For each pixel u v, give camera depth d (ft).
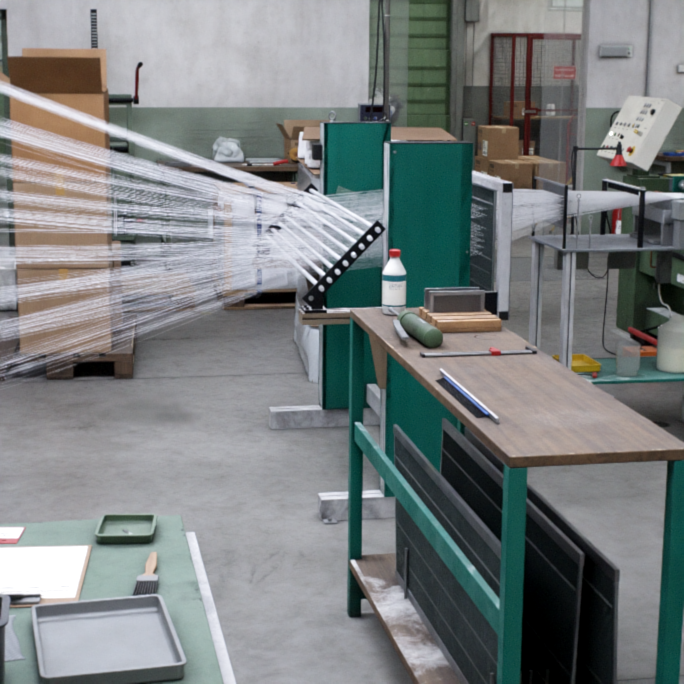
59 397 25.203
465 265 18.417
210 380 26.571
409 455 14.036
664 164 42.148
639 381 21.959
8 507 19.235
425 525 12.257
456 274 18.419
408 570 14.377
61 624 8.250
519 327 31.824
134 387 25.981
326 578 16.782
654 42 42.884
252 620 15.542
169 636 8.038
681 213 21.331
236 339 30.267
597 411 10.953
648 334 29.437
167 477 20.624
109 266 26.546
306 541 18.023
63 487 20.119
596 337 30.806
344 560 17.372
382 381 18.512
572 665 11.147
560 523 11.804
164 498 19.673
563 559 11.346
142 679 7.511
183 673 7.584
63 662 7.745
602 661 11.032
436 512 13.082
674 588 10.162
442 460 14.940
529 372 12.239
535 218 21.631
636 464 21.470
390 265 14.681
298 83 41.160
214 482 20.409
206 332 30.970
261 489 20.108
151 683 7.531
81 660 7.772
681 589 10.174
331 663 14.481
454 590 12.598
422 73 63.969
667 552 10.136
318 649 14.813
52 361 26.438
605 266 40.752
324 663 14.480
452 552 11.406
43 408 24.438
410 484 14.064
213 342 29.943
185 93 40.625
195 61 40.500
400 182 18.042
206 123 40.902
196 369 27.456
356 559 15.518
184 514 19.013
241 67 40.771
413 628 13.697
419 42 63.833
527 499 12.273
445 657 13.034
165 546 9.580
